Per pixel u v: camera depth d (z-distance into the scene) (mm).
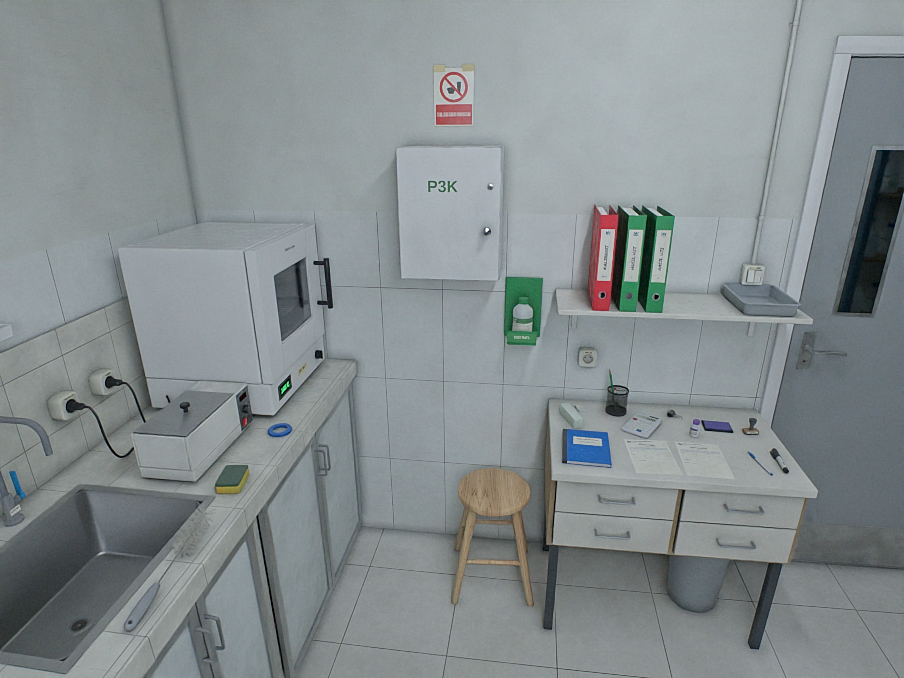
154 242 1819
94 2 1662
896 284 1978
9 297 1435
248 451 1712
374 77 1966
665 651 2042
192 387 1789
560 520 1910
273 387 1874
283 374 1948
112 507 1537
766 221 1961
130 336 1882
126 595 1179
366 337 2334
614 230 1788
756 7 1738
